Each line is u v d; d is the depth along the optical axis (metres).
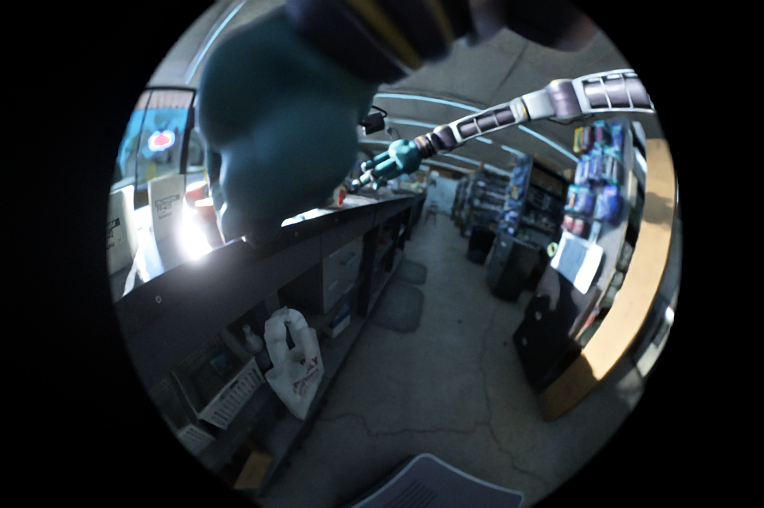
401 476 0.215
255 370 0.286
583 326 0.536
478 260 3.172
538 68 0.640
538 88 0.898
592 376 0.282
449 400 0.758
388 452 0.424
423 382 0.889
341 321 1.052
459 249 3.883
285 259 0.324
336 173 0.074
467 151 4.523
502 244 2.188
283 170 0.057
